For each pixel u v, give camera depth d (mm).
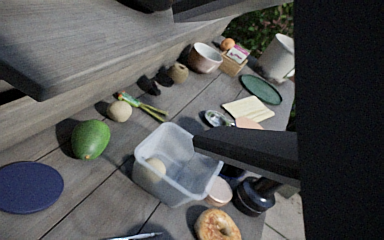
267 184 630
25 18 279
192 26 488
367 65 59
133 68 761
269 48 1363
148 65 852
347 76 62
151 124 752
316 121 69
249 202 646
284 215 2054
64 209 491
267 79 1394
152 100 834
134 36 359
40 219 465
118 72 693
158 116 765
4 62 226
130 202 554
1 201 452
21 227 446
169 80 843
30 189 482
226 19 658
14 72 227
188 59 1078
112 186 562
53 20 299
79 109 656
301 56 67
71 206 499
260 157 101
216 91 1069
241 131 129
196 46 1102
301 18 65
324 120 68
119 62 307
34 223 457
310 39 65
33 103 486
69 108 610
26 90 232
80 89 589
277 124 1099
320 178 73
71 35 294
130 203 553
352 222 71
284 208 2109
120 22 368
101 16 355
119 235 500
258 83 1310
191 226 579
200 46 1116
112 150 627
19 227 445
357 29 58
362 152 64
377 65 57
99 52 295
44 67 240
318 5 62
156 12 455
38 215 467
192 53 1054
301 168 76
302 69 68
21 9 287
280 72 1358
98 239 480
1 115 442
